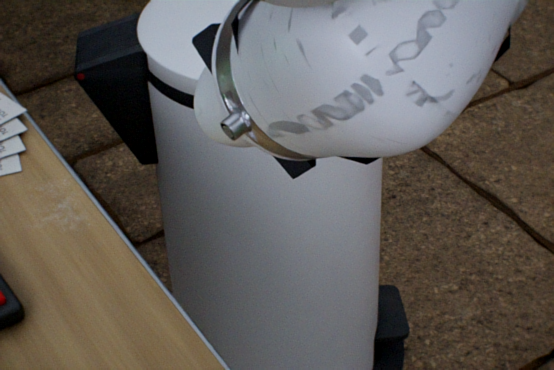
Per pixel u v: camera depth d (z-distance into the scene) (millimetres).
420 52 339
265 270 1323
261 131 411
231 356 1440
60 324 652
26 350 636
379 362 1594
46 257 702
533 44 2333
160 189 1370
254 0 397
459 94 351
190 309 1441
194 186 1276
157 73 1214
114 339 640
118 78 1249
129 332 644
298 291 1351
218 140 469
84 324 651
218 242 1313
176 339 638
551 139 2050
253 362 1433
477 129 2086
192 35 1226
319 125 364
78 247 709
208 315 1413
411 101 342
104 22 2492
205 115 458
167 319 652
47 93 2255
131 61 1236
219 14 1260
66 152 2080
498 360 1607
